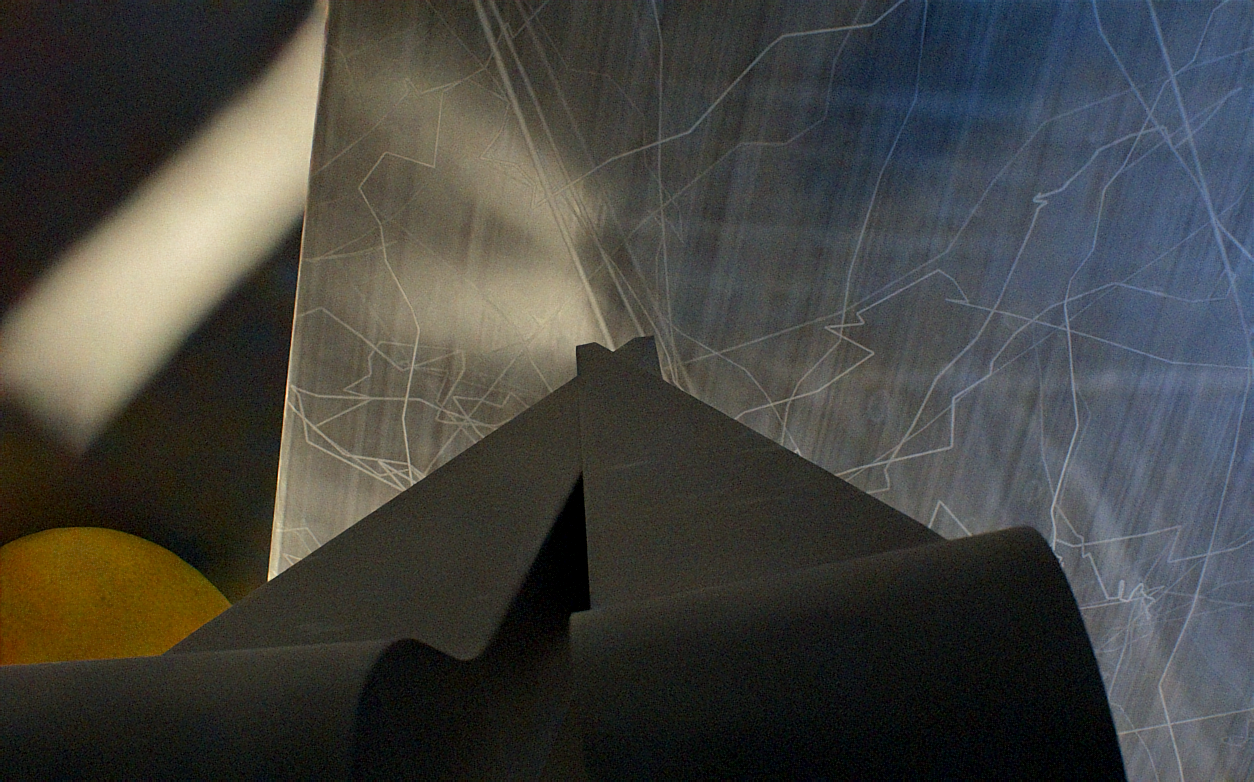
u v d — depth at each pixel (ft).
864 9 0.449
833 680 0.223
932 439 0.503
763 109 0.461
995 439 0.503
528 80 0.457
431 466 0.507
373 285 0.482
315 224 0.475
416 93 0.459
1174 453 0.505
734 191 0.471
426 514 0.356
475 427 0.501
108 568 0.860
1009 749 0.216
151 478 0.951
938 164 0.467
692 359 0.492
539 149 0.466
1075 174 0.468
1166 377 0.494
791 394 0.497
